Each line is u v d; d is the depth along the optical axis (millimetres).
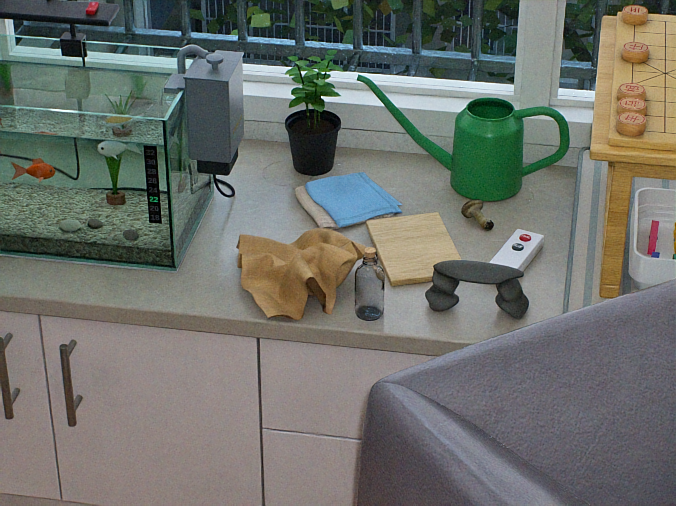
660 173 1950
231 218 2320
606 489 1555
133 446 2275
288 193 2382
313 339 2098
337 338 2090
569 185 2403
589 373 1572
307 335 2096
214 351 2157
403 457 1490
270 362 2150
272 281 2160
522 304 2094
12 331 2201
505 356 1567
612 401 1565
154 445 2267
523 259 2191
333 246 2122
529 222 2311
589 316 1619
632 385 1578
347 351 2117
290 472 2249
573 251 2167
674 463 1582
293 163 2440
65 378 2172
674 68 2079
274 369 2155
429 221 2278
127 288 2162
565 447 1542
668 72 2069
